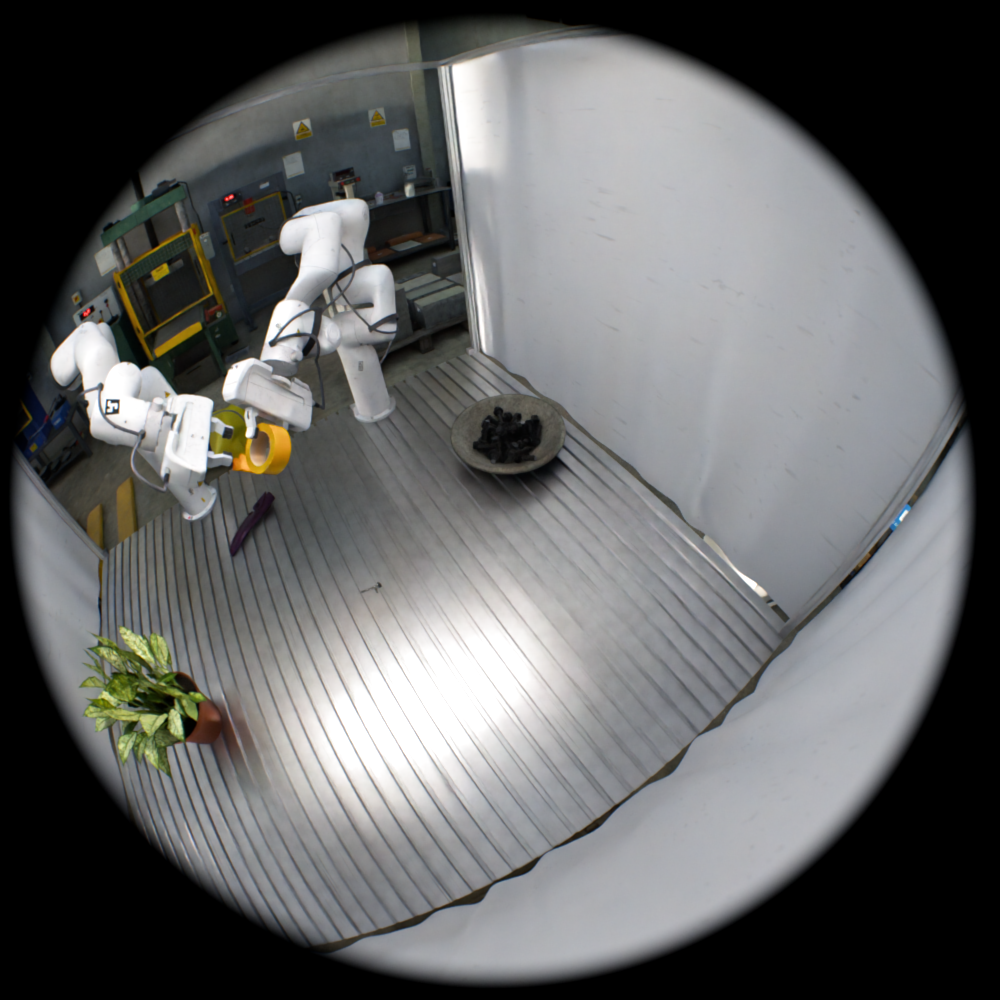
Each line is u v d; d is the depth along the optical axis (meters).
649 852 0.254
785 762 0.202
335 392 2.855
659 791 0.443
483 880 0.477
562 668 0.712
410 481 1.014
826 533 0.560
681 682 0.671
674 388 0.748
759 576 0.750
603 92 0.453
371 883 0.470
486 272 1.097
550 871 0.363
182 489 0.920
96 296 2.643
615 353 0.844
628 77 0.397
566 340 0.979
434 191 3.869
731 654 0.686
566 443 1.055
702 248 0.526
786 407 0.544
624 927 0.136
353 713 0.676
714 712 0.620
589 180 0.623
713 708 0.625
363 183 3.930
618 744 0.613
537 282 0.934
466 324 3.176
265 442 0.685
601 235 0.686
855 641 0.292
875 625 0.264
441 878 0.481
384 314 0.941
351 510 0.972
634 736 0.617
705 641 0.708
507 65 0.544
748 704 0.532
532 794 0.573
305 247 0.720
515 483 0.986
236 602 0.829
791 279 0.423
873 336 0.348
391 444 1.108
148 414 0.490
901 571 0.288
